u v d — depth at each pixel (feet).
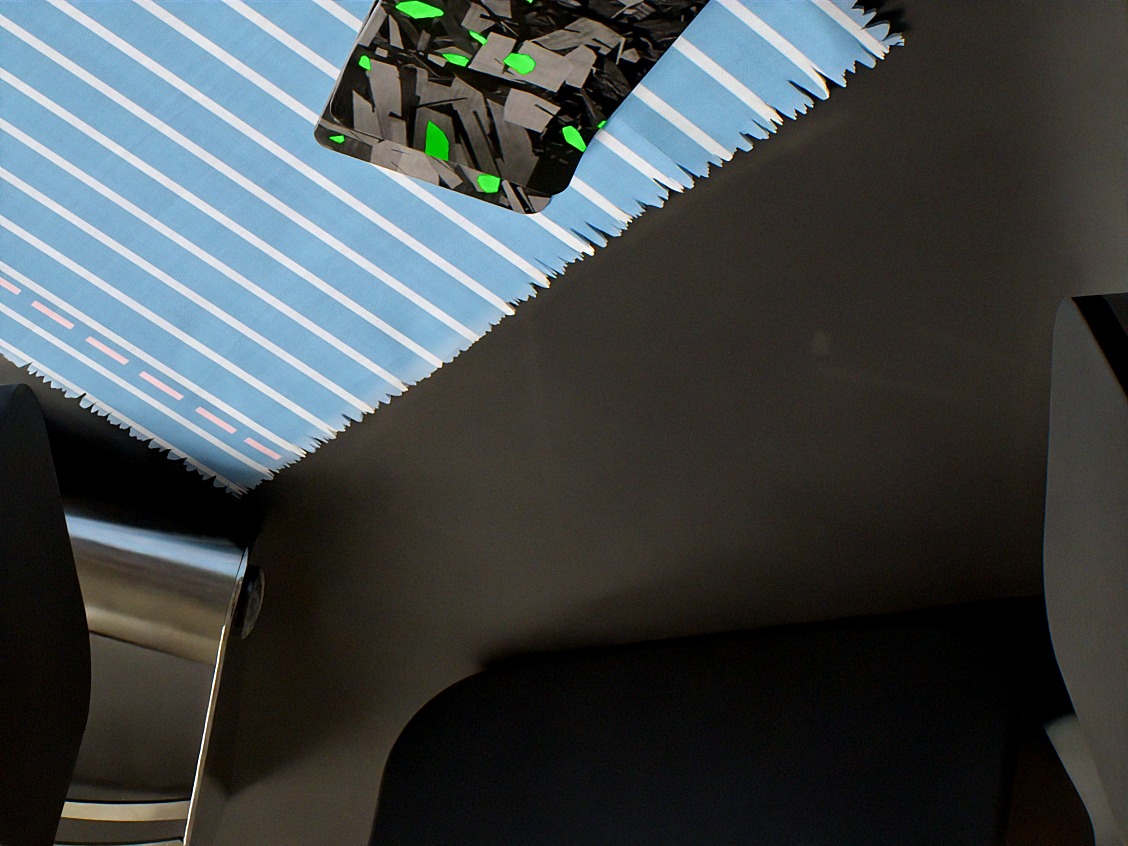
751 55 0.628
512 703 0.930
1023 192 0.641
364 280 0.766
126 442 0.903
